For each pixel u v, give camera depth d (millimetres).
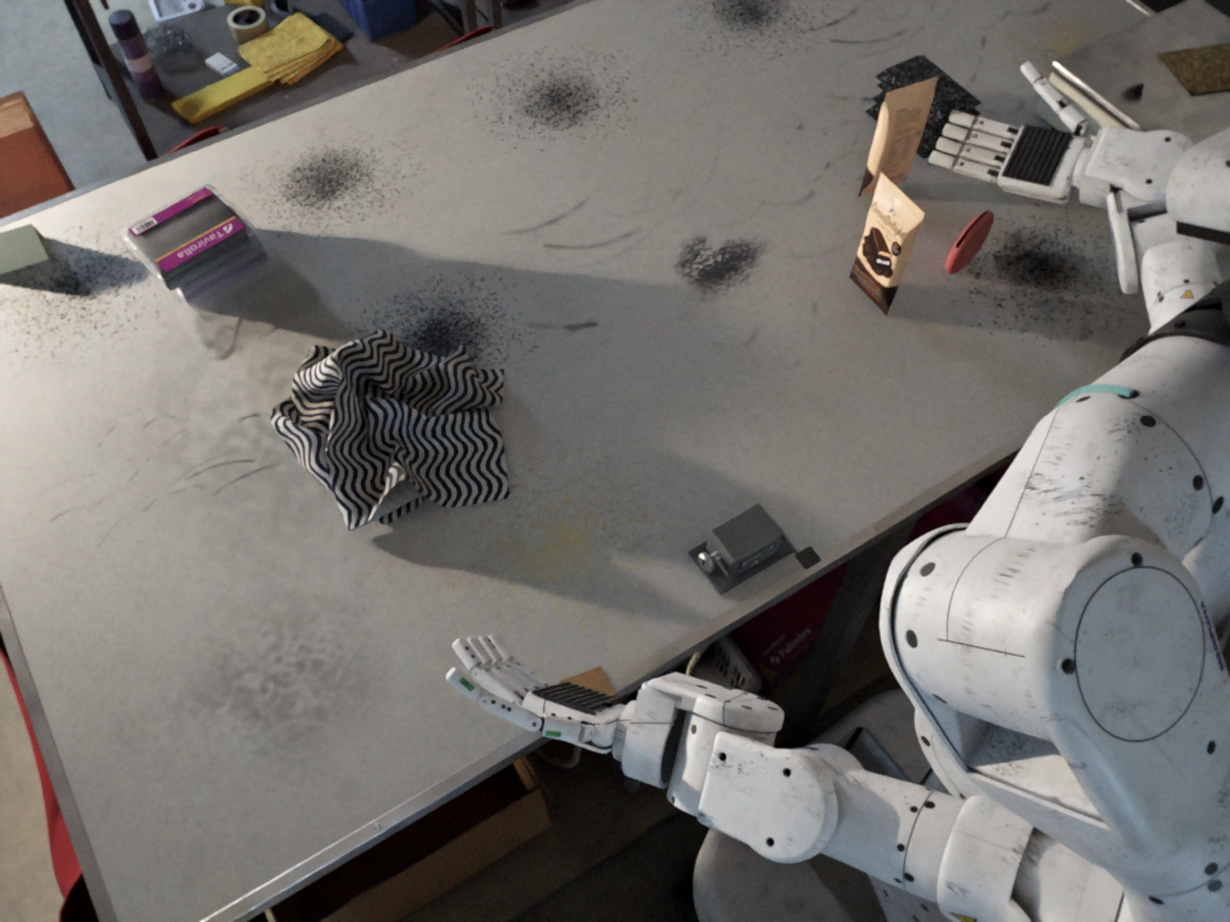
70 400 1254
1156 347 583
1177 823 497
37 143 1836
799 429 1233
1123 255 1143
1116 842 508
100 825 986
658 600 1114
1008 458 1223
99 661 1075
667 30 1641
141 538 1153
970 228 1329
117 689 1059
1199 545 607
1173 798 494
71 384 1267
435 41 2917
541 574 1131
